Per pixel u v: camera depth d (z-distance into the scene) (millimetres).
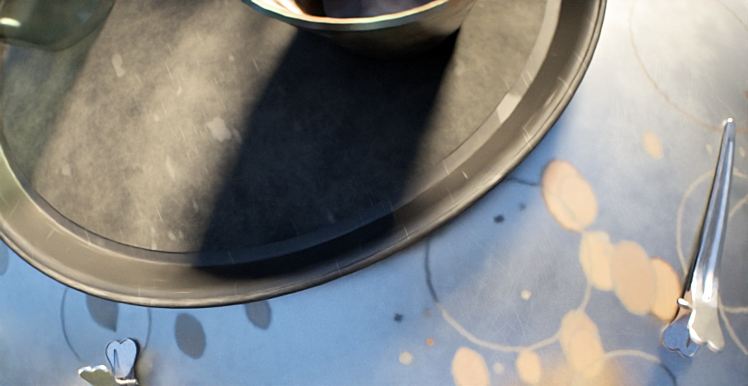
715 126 141
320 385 203
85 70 189
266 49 172
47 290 223
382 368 196
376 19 105
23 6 188
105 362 224
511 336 182
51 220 209
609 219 163
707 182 148
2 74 199
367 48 136
